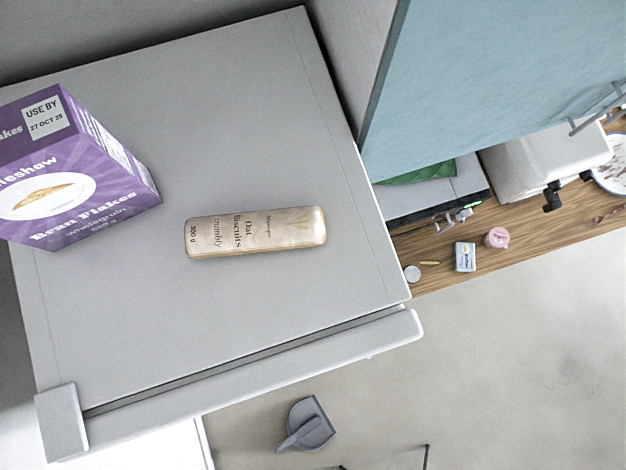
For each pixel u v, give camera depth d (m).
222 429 2.311
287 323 0.707
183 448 1.960
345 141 0.771
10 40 0.728
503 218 1.630
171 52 0.798
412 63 0.555
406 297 0.719
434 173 1.366
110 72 0.787
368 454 2.302
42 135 0.466
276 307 0.711
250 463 2.282
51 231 0.647
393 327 0.713
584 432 2.347
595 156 1.356
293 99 0.785
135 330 0.700
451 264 1.591
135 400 0.694
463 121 0.839
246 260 0.726
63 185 0.547
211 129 0.770
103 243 0.726
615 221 1.637
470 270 1.554
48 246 0.689
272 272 0.723
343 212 0.745
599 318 2.469
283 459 2.289
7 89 0.776
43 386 0.680
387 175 1.040
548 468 2.308
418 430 2.331
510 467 2.305
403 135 0.805
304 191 0.751
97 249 0.724
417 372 2.390
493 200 1.643
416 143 0.876
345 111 0.830
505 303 2.474
